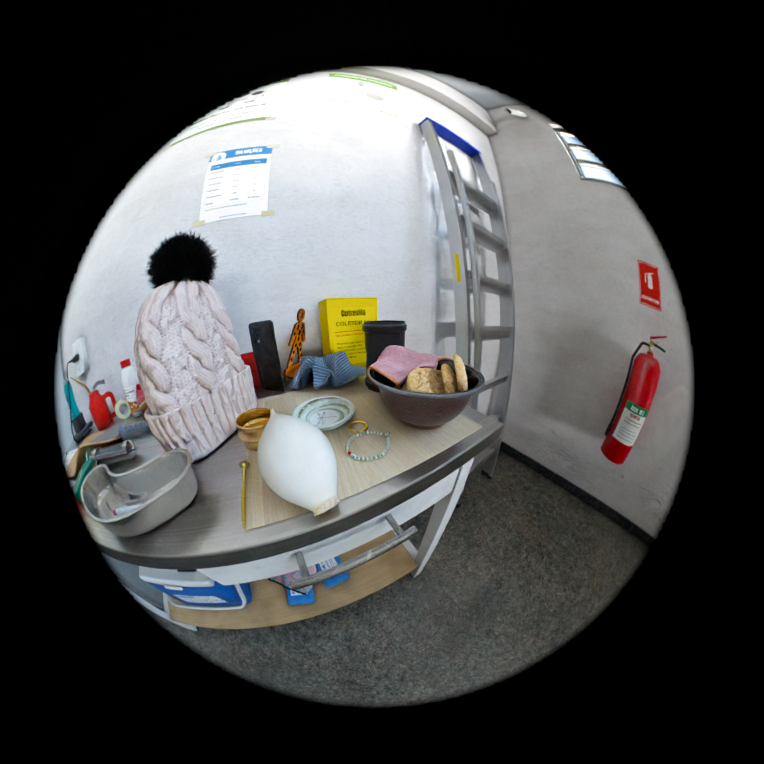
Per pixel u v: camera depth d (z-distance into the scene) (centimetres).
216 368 22.8
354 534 20.8
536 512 75.8
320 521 13.9
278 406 33.7
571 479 79.1
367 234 53.4
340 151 35.6
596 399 64.8
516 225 78.0
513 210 74.3
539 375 96.8
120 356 26.2
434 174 52.8
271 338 35.4
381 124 33.0
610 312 48.5
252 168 27.3
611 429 50.5
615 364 52.0
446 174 44.5
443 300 78.8
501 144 47.4
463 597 46.6
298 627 35.7
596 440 65.1
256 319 47.6
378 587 45.0
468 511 88.1
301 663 19.2
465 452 21.5
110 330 21.4
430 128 34.6
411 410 22.4
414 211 56.9
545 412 96.3
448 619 38.7
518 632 21.5
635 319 35.3
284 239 42.8
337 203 44.7
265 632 29.3
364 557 16.9
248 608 30.2
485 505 89.5
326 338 48.4
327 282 53.9
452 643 27.8
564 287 68.7
